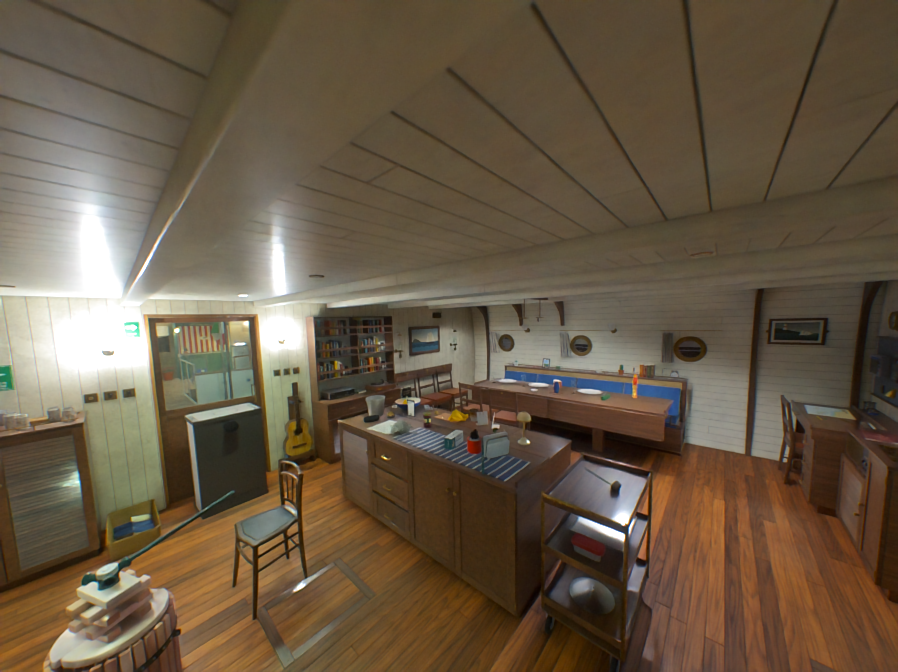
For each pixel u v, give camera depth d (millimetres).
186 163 472
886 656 1642
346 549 2525
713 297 4099
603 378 4962
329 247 1172
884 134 513
